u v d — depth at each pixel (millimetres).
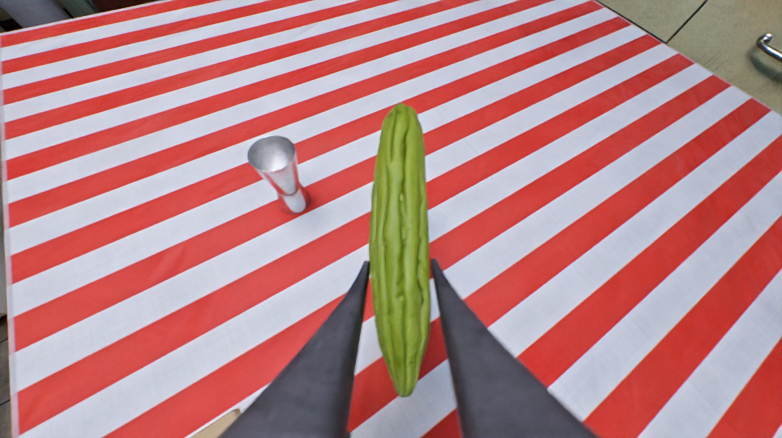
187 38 439
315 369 93
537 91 433
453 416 232
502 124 395
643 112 426
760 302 296
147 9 468
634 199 348
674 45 611
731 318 286
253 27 463
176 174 323
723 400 251
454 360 97
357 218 312
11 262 267
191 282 269
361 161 349
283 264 283
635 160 379
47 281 261
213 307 260
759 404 251
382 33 478
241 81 402
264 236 295
